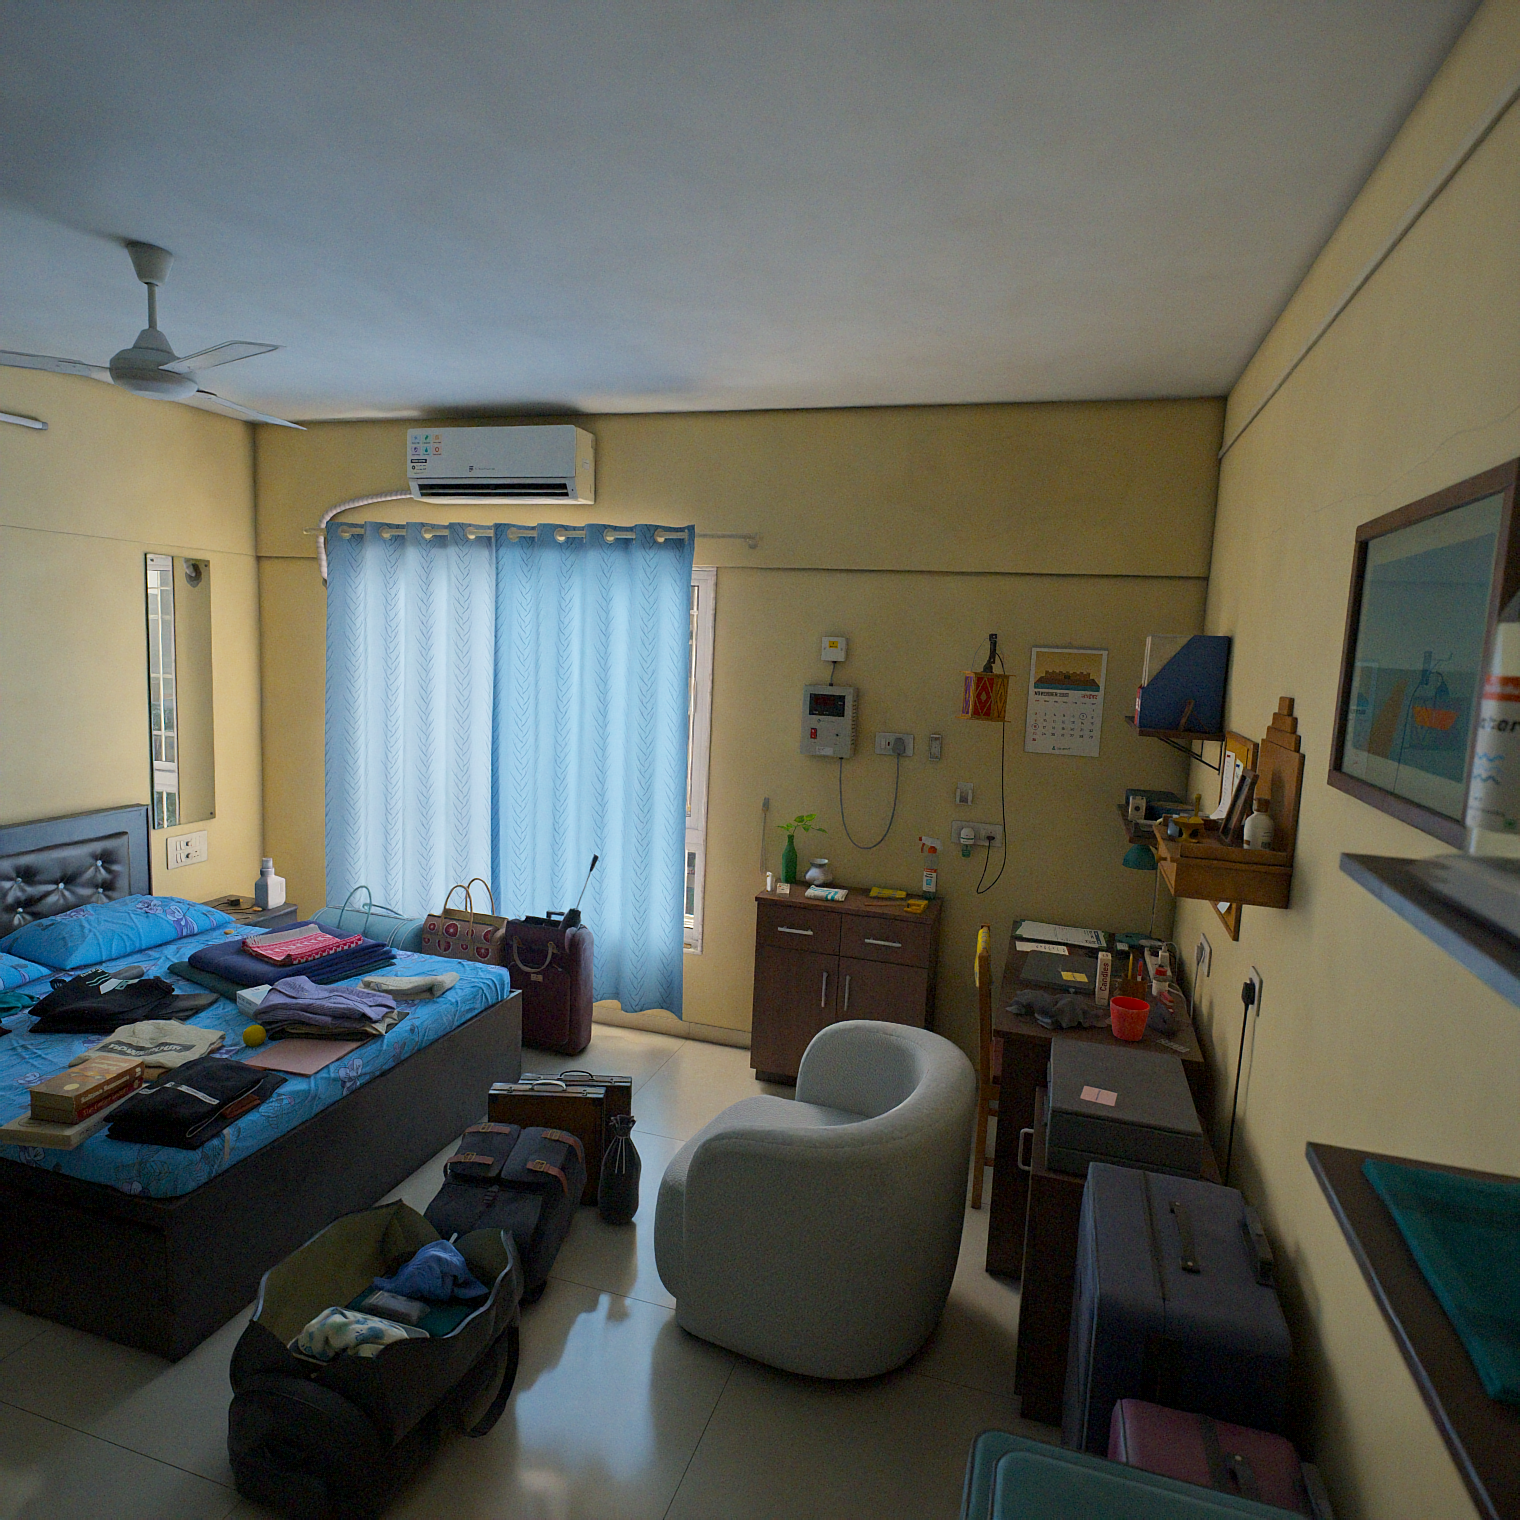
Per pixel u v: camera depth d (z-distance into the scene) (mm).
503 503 4399
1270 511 2563
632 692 4174
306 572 4814
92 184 2170
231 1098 2586
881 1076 2885
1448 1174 882
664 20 1499
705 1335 2504
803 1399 2354
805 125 1786
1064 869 3866
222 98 1784
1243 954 2445
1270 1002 2126
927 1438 2254
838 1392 2380
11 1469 2065
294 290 2810
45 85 1767
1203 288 2484
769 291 2645
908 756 4008
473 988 3570
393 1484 1983
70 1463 2086
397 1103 3131
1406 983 1357
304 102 1785
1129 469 3625
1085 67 1571
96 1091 2463
